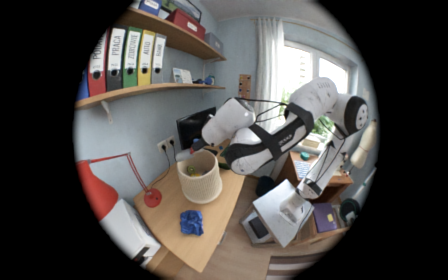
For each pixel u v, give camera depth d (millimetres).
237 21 618
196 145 323
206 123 307
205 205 409
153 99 445
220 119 248
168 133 634
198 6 323
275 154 171
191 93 790
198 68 767
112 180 175
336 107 118
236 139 234
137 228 113
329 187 481
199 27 336
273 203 444
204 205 409
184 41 363
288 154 952
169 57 434
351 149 445
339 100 104
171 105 609
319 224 222
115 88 112
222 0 305
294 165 672
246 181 1371
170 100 587
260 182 1205
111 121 190
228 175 642
